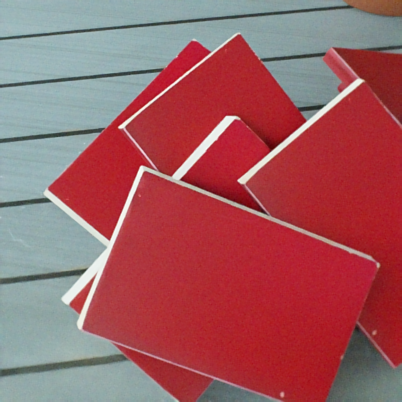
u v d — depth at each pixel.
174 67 0.650
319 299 0.550
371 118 0.568
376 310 0.572
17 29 0.910
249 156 0.576
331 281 0.551
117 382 0.582
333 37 0.892
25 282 0.649
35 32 0.906
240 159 0.574
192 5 0.942
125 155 0.615
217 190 0.569
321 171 0.564
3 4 0.948
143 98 0.636
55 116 0.799
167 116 0.578
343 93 0.574
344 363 0.591
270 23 0.913
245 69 0.594
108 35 0.899
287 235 0.546
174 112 0.580
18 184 0.730
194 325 0.535
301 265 0.547
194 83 0.585
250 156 0.576
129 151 0.617
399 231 0.574
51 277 0.654
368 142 0.568
